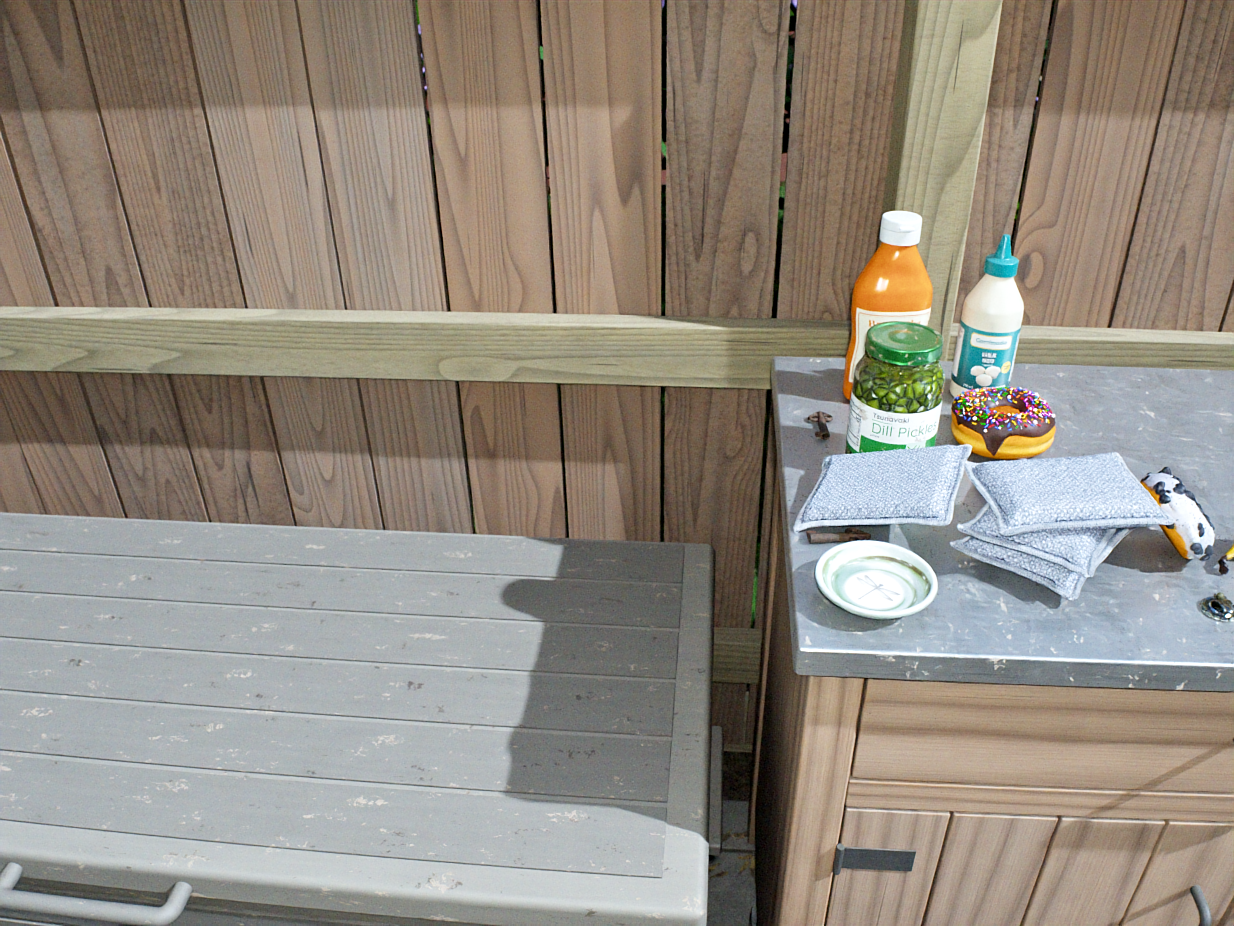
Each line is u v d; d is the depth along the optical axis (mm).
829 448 1000
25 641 1182
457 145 1230
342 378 1422
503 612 1217
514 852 919
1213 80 1103
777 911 987
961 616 776
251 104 1224
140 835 940
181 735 1047
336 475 1513
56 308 1393
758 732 1464
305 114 1225
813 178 1212
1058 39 1100
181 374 1443
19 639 1186
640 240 1274
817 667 756
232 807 966
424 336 1331
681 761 1015
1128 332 1259
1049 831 864
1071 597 772
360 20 1160
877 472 879
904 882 918
